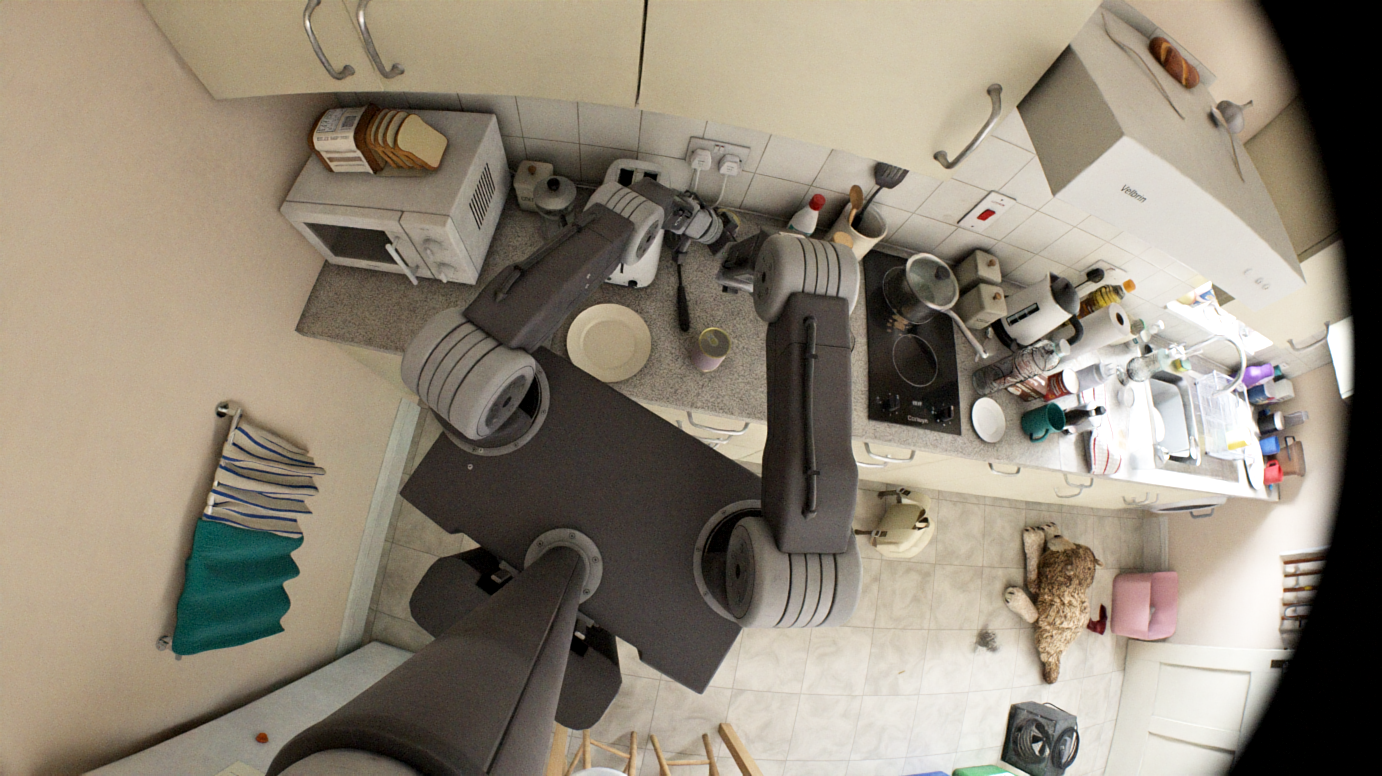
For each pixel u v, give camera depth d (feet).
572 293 1.576
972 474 4.113
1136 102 0.946
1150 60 1.135
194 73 1.963
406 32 1.691
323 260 3.751
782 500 1.134
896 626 5.213
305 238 3.445
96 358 1.776
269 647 3.456
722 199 3.823
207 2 1.473
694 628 1.495
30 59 0.989
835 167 3.140
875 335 3.462
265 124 2.675
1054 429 2.858
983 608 5.195
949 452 3.141
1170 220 1.011
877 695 4.892
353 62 1.869
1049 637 4.565
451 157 3.026
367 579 5.307
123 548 1.983
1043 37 1.034
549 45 1.694
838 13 1.286
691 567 1.571
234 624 2.677
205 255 2.460
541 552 1.537
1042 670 4.735
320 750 0.190
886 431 3.209
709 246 2.835
